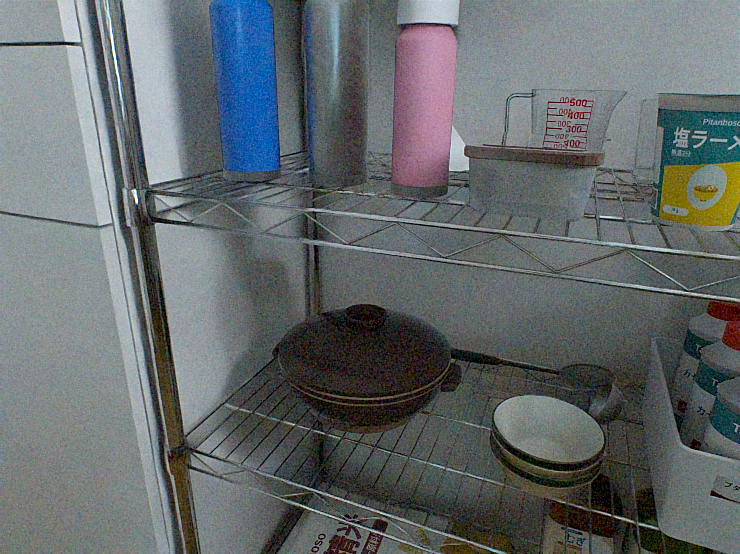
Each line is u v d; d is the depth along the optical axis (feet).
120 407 2.066
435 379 2.164
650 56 2.237
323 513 1.973
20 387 2.308
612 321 2.677
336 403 2.059
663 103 1.328
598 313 2.691
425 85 1.547
